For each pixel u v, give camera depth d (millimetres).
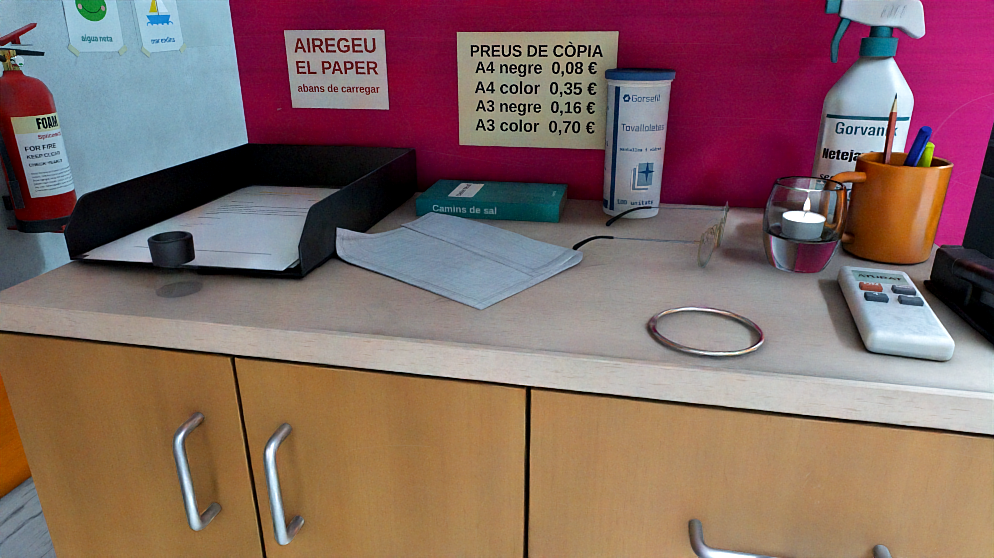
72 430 616
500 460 523
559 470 515
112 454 616
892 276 573
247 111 983
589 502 519
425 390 516
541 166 916
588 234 755
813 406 452
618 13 828
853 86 723
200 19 2473
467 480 537
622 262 666
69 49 1919
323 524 589
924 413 437
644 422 484
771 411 465
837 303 566
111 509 643
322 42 921
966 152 798
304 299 583
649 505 508
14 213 1726
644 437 488
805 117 823
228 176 919
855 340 501
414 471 546
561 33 849
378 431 540
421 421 527
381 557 588
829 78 802
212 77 2566
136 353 567
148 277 637
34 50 1811
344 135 963
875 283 549
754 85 823
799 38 794
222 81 2629
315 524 591
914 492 457
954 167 807
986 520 453
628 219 811
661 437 485
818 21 784
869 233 656
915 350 468
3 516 1636
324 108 955
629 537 522
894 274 578
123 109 2137
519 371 492
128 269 658
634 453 495
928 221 636
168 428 589
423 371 510
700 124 852
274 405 554
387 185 817
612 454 499
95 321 564
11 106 1611
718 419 470
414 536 571
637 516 514
